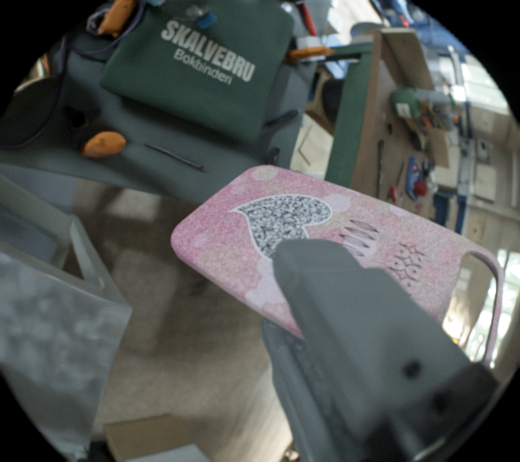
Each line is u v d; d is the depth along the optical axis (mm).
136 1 185
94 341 306
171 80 279
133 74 237
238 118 367
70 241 791
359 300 58
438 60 2637
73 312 277
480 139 4524
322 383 73
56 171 240
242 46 330
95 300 300
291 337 91
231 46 318
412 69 653
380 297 60
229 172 436
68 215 786
